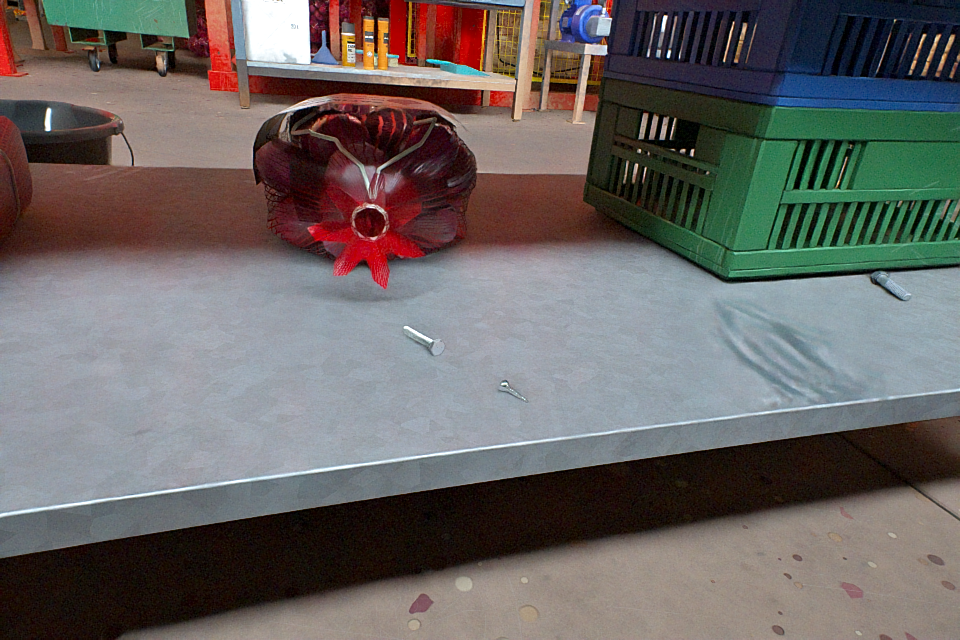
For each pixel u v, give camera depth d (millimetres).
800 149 591
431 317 507
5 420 344
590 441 377
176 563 547
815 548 628
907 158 638
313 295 528
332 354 438
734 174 606
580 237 747
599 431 378
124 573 535
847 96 578
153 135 2243
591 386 426
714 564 596
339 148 541
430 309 521
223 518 320
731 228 616
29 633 481
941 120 629
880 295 641
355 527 600
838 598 573
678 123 866
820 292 636
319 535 587
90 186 769
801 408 424
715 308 574
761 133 571
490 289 573
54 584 521
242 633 491
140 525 307
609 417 393
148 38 4017
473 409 389
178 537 573
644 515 648
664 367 460
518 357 456
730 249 618
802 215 862
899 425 854
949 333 564
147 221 667
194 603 513
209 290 520
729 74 604
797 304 600
